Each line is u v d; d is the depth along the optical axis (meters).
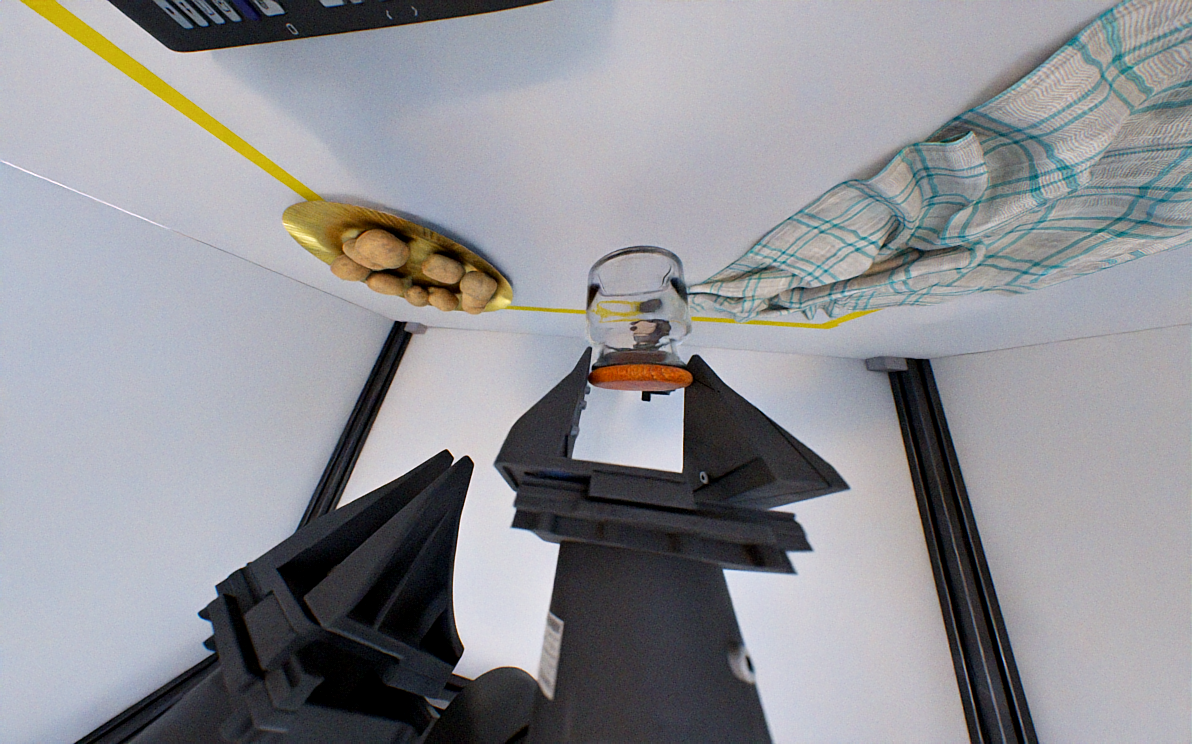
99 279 0.286
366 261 0.287
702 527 0.058
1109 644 0.283
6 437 0.252
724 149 0.149
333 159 0.189
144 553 0.344
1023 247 0.181
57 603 0.291
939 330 0.355
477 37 0.114
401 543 0.109
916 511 0.435
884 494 0.449
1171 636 0.255
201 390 0.371
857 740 0.358
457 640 0.115
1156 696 0.258
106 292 0.291
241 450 0.423
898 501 0.443
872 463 0.467
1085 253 0.159
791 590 0.421
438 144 0.167
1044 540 0.333
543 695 0.056
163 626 0.370
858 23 0.098
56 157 0.221
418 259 0.326
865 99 0.120
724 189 0.175
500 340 0.661
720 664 0.053
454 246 0.273
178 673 0.392
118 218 0.291
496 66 0.124
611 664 0.053
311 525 0.114
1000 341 0.367
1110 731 0.276
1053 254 0.170
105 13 0.121
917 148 0.134
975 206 0.152
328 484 0.546
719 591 0.066
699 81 0.120
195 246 0.346
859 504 0.449
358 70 0.132
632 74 0.121
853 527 0.439
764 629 0.409
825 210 0.179
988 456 0.391
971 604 0.363
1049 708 0.312
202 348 0.366
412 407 0.626
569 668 0.055
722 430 0.094
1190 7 0.084
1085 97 0.101
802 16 0.098
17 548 0.265
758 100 0.125
